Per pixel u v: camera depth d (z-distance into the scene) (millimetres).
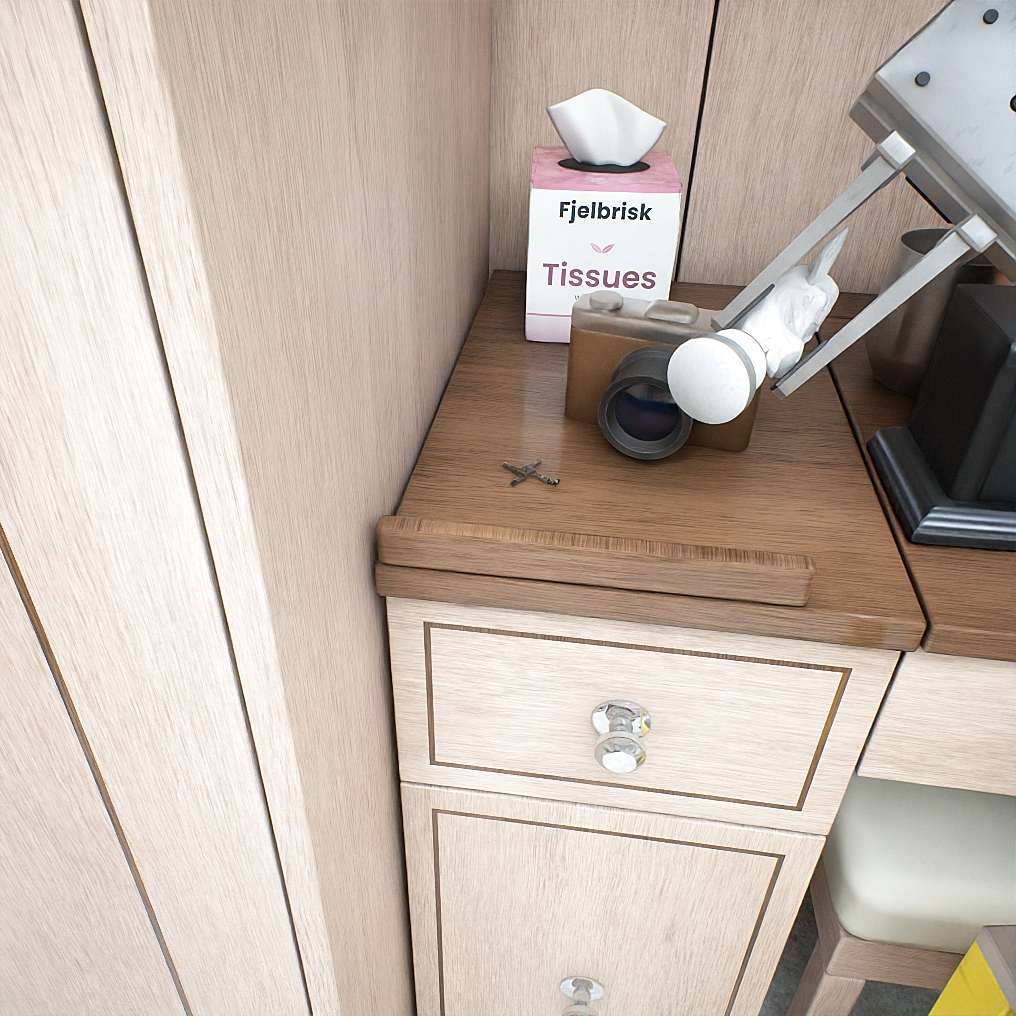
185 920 470
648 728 524
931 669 471
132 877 451
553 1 704
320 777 419
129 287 254
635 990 711
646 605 456
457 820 608
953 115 399
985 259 624
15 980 537
